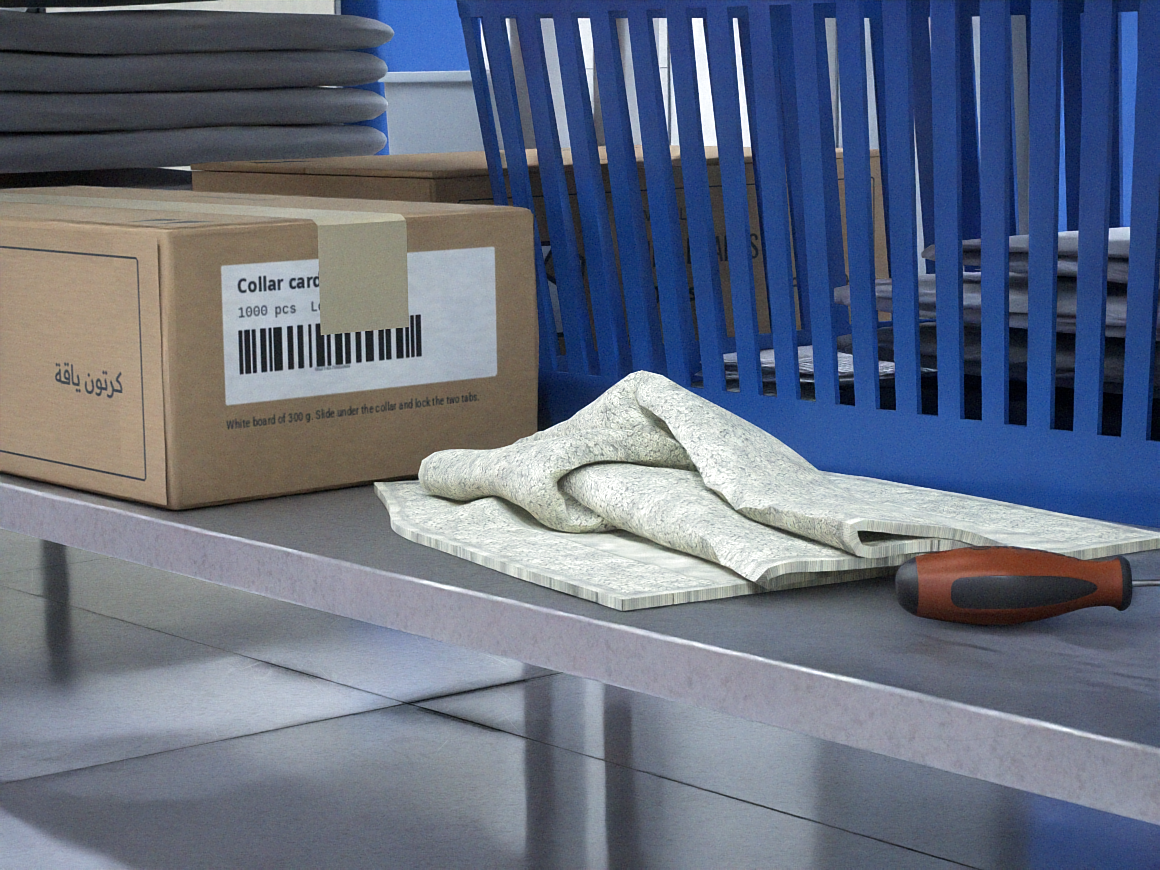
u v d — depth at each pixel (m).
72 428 1.200
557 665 0.928
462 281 1.229
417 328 1.215
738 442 1.050
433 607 0.981
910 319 1.145
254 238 1.155
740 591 0.943
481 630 0.960
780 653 0.852
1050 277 1.082
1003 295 1.103
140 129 1.861
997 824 1.440
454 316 1.228
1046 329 1.089
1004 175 1.089
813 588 0.957
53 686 1.800
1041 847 1.397
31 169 1.800
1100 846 1.397
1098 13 1.036
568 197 1.416
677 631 0.888
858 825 1.442
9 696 1.774
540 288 1.331
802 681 0.834
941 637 0.872
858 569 0.963
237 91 1.914
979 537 0.971
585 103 1.278
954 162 1.108
